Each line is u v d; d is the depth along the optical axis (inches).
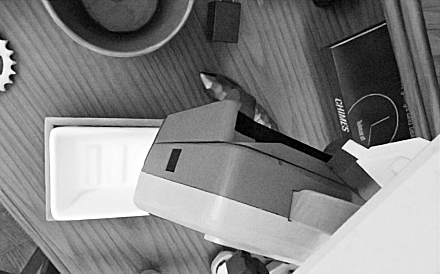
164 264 16.27
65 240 14.62
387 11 9.12
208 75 13.51
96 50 9.70
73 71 13.14
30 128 13.19
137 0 12.88
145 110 14.27
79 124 12.30
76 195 13.13
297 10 15.17
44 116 13.23
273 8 14.83
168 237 15.99
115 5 12.70
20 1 12.14
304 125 16.69
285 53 15.49
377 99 14.44
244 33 14.72
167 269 16.38
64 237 14.58
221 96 13.76
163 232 15.86
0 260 40.29
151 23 12.89
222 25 13.32
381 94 14.44
